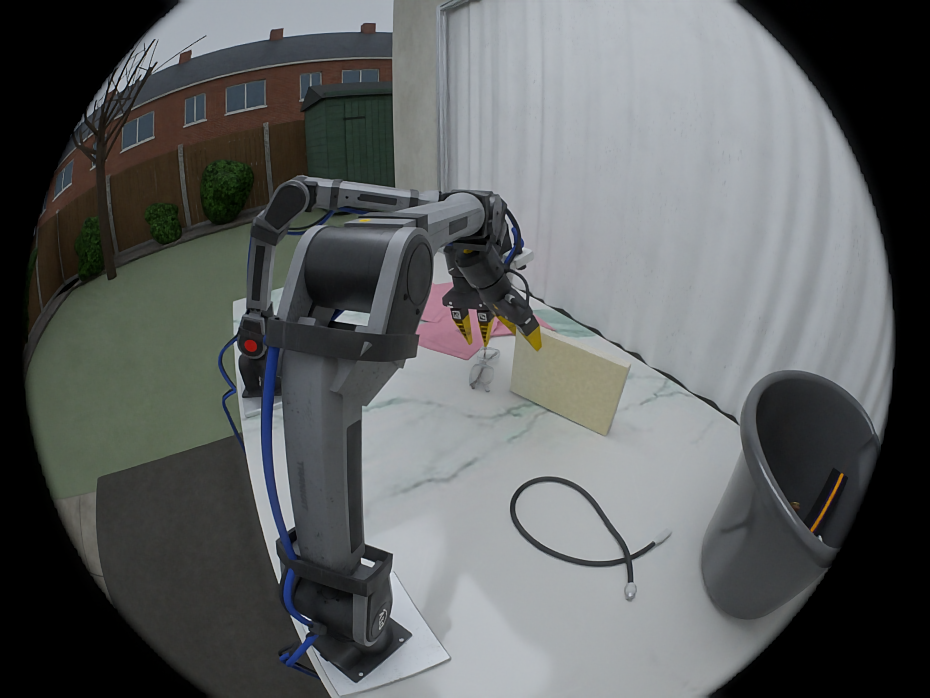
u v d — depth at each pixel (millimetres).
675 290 708
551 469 576
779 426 392
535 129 923
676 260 682
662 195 673
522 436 644
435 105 1332
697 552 402
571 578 406
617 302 862
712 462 548
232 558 1030
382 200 584
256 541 1119
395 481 559
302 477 220
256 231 555
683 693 195
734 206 532
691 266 663
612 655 295
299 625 335
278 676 659
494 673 296
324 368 202
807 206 385
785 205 429
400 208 596
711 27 372
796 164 376
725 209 556
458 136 1231
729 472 520
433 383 778
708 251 621
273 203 532
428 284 264
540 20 734
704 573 348
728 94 441
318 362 202
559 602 376
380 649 299
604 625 337
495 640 336
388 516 501
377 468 581
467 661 312
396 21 1349
